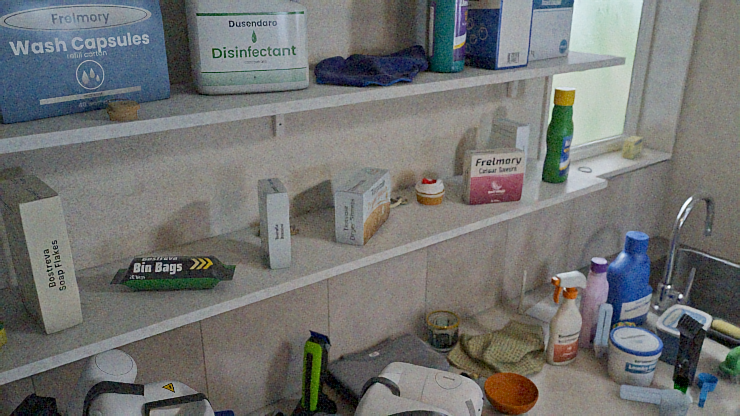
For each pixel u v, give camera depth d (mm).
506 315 1756
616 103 2164
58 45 796
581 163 2040
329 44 1223
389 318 1546
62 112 821
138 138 1052
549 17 1332
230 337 1273
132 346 1148
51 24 784
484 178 1334
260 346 1327
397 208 1332
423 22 1349
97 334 867
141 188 1080
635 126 2230
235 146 1165
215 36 924
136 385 882
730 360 1456
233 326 1270
